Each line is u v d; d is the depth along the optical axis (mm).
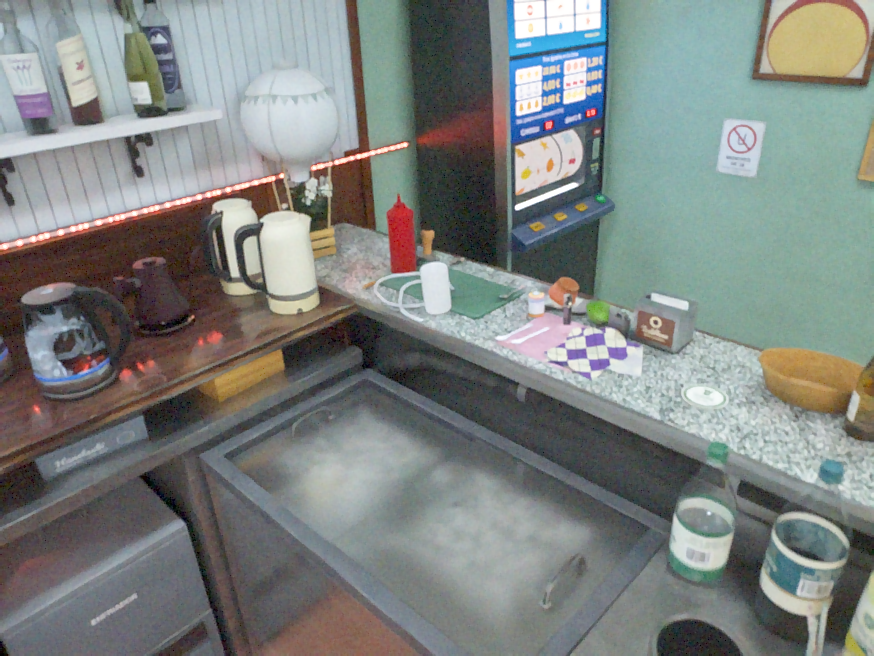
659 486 1457
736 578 1186
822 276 2385
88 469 1473
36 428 1352
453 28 2232
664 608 1136
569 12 2333
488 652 1103
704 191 2571
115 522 1708
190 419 1631
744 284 2596
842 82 2116
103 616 1598
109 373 1483
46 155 1681
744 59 2303
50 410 1410
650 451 1356
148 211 1899
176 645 1789
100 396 1451
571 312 1640
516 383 1576
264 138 1876
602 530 1336
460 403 1847
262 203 2180
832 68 2129
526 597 1198
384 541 1331
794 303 2489
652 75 2547
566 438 1605
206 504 1682
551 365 1487
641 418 1302
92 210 1802
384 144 2484
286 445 1651
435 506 1415
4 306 1698
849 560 1209
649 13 2470
